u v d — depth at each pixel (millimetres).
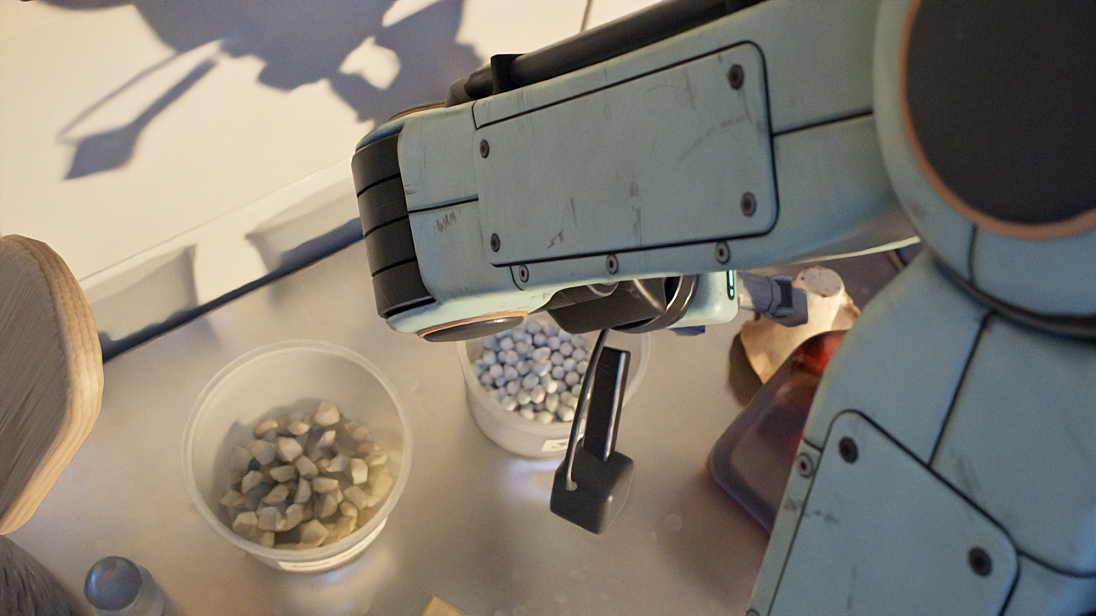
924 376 189
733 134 223
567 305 404
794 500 218
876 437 198
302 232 700
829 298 678
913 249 744
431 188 325
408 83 620
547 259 283
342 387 651
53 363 374
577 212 269
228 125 567
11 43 450
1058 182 151
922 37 166
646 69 244
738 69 220
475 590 669
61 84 483
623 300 436
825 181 206
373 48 576
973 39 158
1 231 545
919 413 191
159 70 507
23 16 439
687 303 484
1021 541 179
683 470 704
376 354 709
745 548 692
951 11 161
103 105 507
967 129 161
